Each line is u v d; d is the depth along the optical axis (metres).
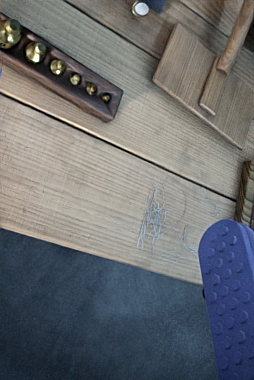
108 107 0.594
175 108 0.700
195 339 1.606
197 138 0.720
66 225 0.555
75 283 1.353
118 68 0.643
